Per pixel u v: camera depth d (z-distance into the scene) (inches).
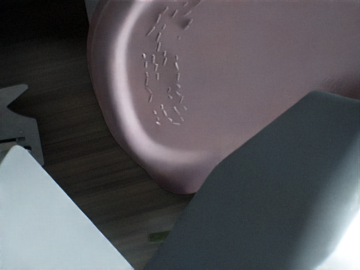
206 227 4.60
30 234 6.93
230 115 13.46
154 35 11.06
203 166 14.33
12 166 7.07
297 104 5.41
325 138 4.94
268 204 4.58
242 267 4.20
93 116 16.77
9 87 14.60
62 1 13.65
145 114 12.62
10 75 14.83
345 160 4.69
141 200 20.57
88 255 7.68
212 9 10.99
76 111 16.43
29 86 15.28
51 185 7.54
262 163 4.96
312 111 5.27
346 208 4.43
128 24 10.61
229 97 12.98
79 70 15.35
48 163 17.73
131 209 20.81
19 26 13.83
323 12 11.86
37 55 14.61
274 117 13.98
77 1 13.76
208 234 4.54
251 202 4.65
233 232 4.47
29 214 7.03
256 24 11.59
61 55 14.82
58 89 15.64
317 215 4.35
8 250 6.62
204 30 11.32
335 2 11.75
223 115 13.39
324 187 4.53
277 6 11.39
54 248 7.19
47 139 16.94
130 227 21.67
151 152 13.48
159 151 13.61
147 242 22.81
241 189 4.80
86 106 16.40
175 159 13.93
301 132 5.10
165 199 20.95
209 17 11.12
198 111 13.04
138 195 20.29
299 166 4.79
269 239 4.31
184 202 21.44
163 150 13.66
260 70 12.61
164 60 11.59
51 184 7.55
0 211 6.66
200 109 13.01
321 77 13.37
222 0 10.90
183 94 12.49
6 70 14.68
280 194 4.62
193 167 14.27
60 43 14.53
